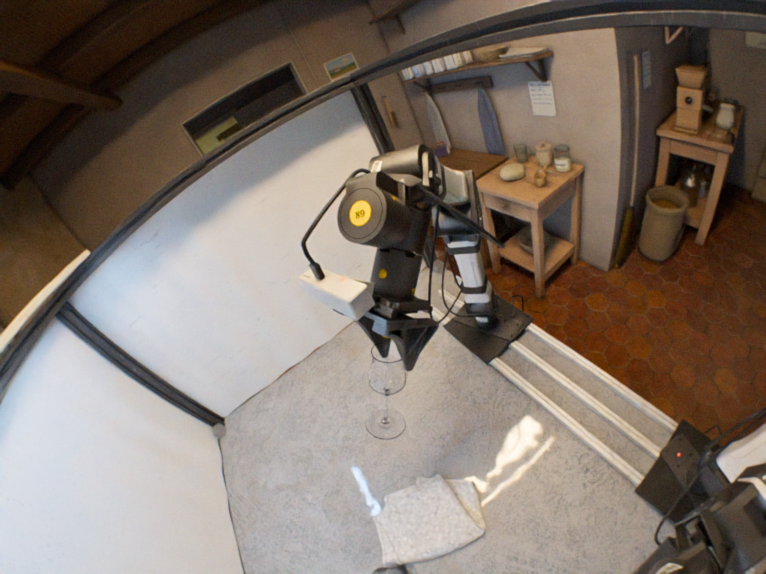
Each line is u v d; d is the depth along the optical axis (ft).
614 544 1.054
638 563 0.891
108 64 3.188
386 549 1.553
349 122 2.460
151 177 5.718
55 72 1.906
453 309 3.041
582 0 0.571
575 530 1.236
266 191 2.366
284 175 2.392
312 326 3.221
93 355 1.829
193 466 2.181
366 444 2.293
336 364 3.106
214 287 2.473
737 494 0.357
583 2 0.574
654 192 4.942
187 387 2.686
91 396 1.560
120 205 5.526
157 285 2.157
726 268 4.142
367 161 2.725
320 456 2.342
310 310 3.113
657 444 1.340
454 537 1.423
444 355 2.675
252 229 2.435
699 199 5.020
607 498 1.283
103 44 2.560
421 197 1.073
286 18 5.493
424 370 2.641
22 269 3.022
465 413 2.183
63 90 2.179
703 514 0.396
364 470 2.118
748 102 3.634
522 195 4.713
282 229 2.595
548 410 1.891
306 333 3.241
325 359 3.222
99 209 5.228
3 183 2.819
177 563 1.210
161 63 4.592
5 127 1.736
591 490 1.372
